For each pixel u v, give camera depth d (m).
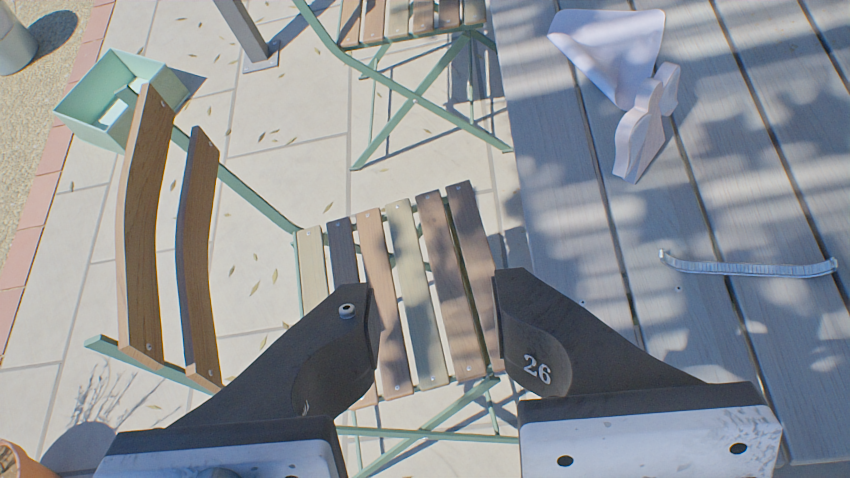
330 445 0.116
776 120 0.741
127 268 0.728
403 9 1.458
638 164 0.723
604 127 0.796
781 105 0.750
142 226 0.803
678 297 0.662
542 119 0.826
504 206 1.659
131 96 0.887
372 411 1.462
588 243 0.719
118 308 0.696
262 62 2.190
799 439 0.569
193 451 0.116
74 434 1.626
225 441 0.117
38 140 2.293
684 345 0.636
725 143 0.742
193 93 2.211
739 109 0.761
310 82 2.092
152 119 0.882
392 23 1.442
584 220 0.735
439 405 1.430
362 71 1.500
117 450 0.118
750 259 0.664
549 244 0.731
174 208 1.948
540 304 0.161
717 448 0.109
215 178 0.993
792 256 0.655
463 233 1.110
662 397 0.113
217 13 2.422
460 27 1.413
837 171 0.690
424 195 1.173
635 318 0.689
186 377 0.771
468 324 1.020
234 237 1.829
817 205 0.676
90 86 2.193
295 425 0.118
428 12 1.432
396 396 0.988
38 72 2.518
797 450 0.565
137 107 0.868
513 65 0.888
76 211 2.049
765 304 0.637
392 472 1.379
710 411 0.109
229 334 1.667
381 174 1.818
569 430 0.109
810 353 0.603
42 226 2.055
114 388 1.667
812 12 0.808
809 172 0.698
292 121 2.019
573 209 0.747
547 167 0.786
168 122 0.921
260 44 2.145
